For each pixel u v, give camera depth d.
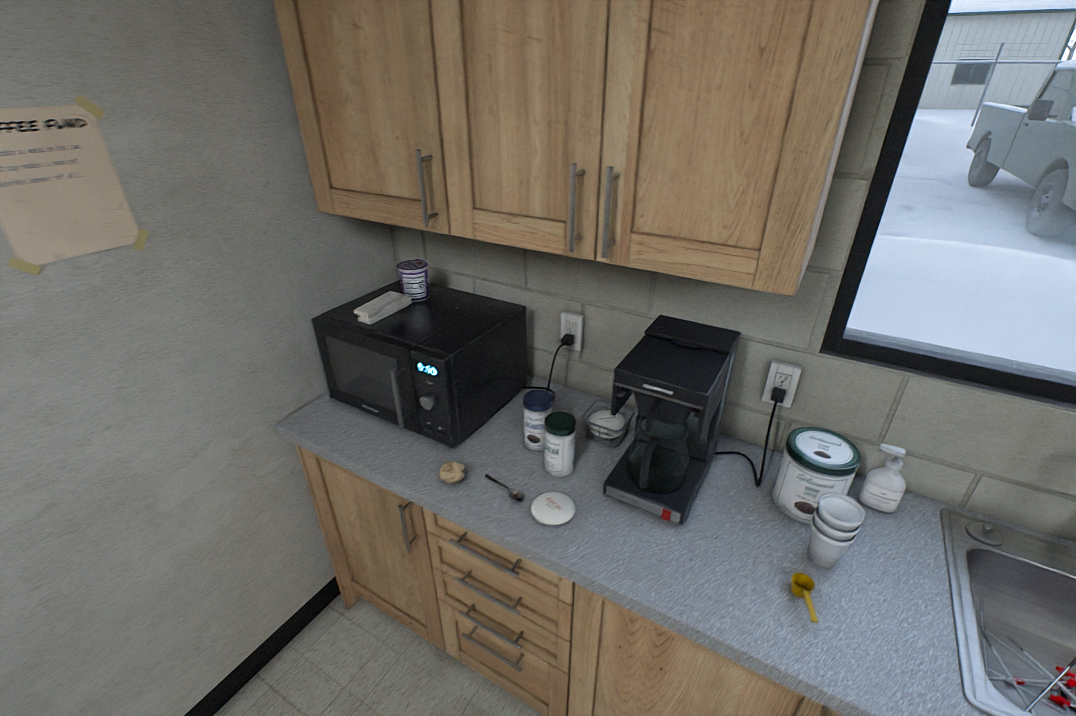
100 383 1.149
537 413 1.326
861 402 1.222
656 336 1.190
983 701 0.831
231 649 1.643
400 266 1.519
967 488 1.184
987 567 1.113
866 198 1.067
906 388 1.158
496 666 1.542
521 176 1.061
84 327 1.097
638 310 1.423
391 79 1.121
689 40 0.804
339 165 1.318
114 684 1.344
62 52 0.961
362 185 1.306
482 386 1.425
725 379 1.162
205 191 1.238
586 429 1.445
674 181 0.908
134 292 1.162
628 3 0.818
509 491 1.238
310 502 1.778
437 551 1.403
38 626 1.160
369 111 1.191
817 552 1.046
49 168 0.985
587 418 1.518
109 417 1.181
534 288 1.573
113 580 1.277
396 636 1.871
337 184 1.352
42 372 1.054
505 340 1.471
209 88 1.190
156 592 1.381
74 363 1.098
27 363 1.030
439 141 1.118
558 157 1.001
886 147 1.014
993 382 1.092
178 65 1.125
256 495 1.580
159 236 1.177
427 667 1.774
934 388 1.129
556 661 1.333
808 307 1.191
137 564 1.319
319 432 1.461
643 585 1.025
